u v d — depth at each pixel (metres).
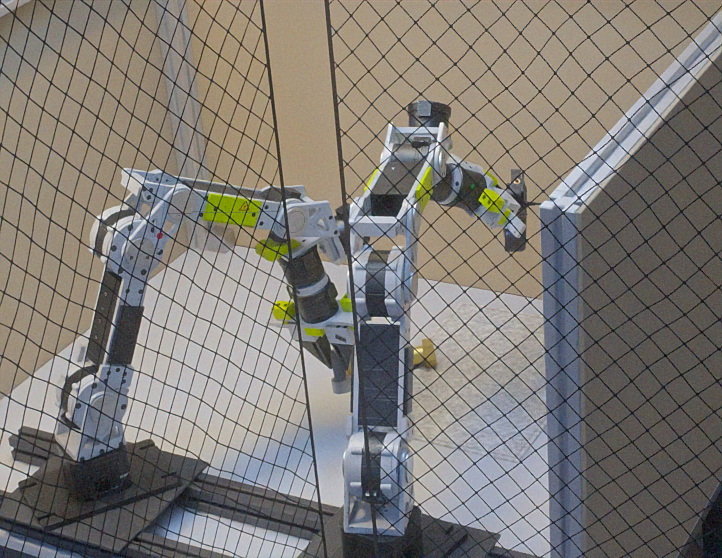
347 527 2.099
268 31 2.853
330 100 2.858
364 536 2.095
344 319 2.428
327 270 2.995
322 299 2.424
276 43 2.857
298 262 2.382
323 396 2.624
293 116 2.912
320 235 2.371
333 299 2.426
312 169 2.945
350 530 2.100
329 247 2.403
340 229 2.412
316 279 2.407
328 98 2.858
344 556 2.140
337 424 2.550
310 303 2.423
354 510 2.127
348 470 2.073
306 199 2.413
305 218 2.342
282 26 2.835
